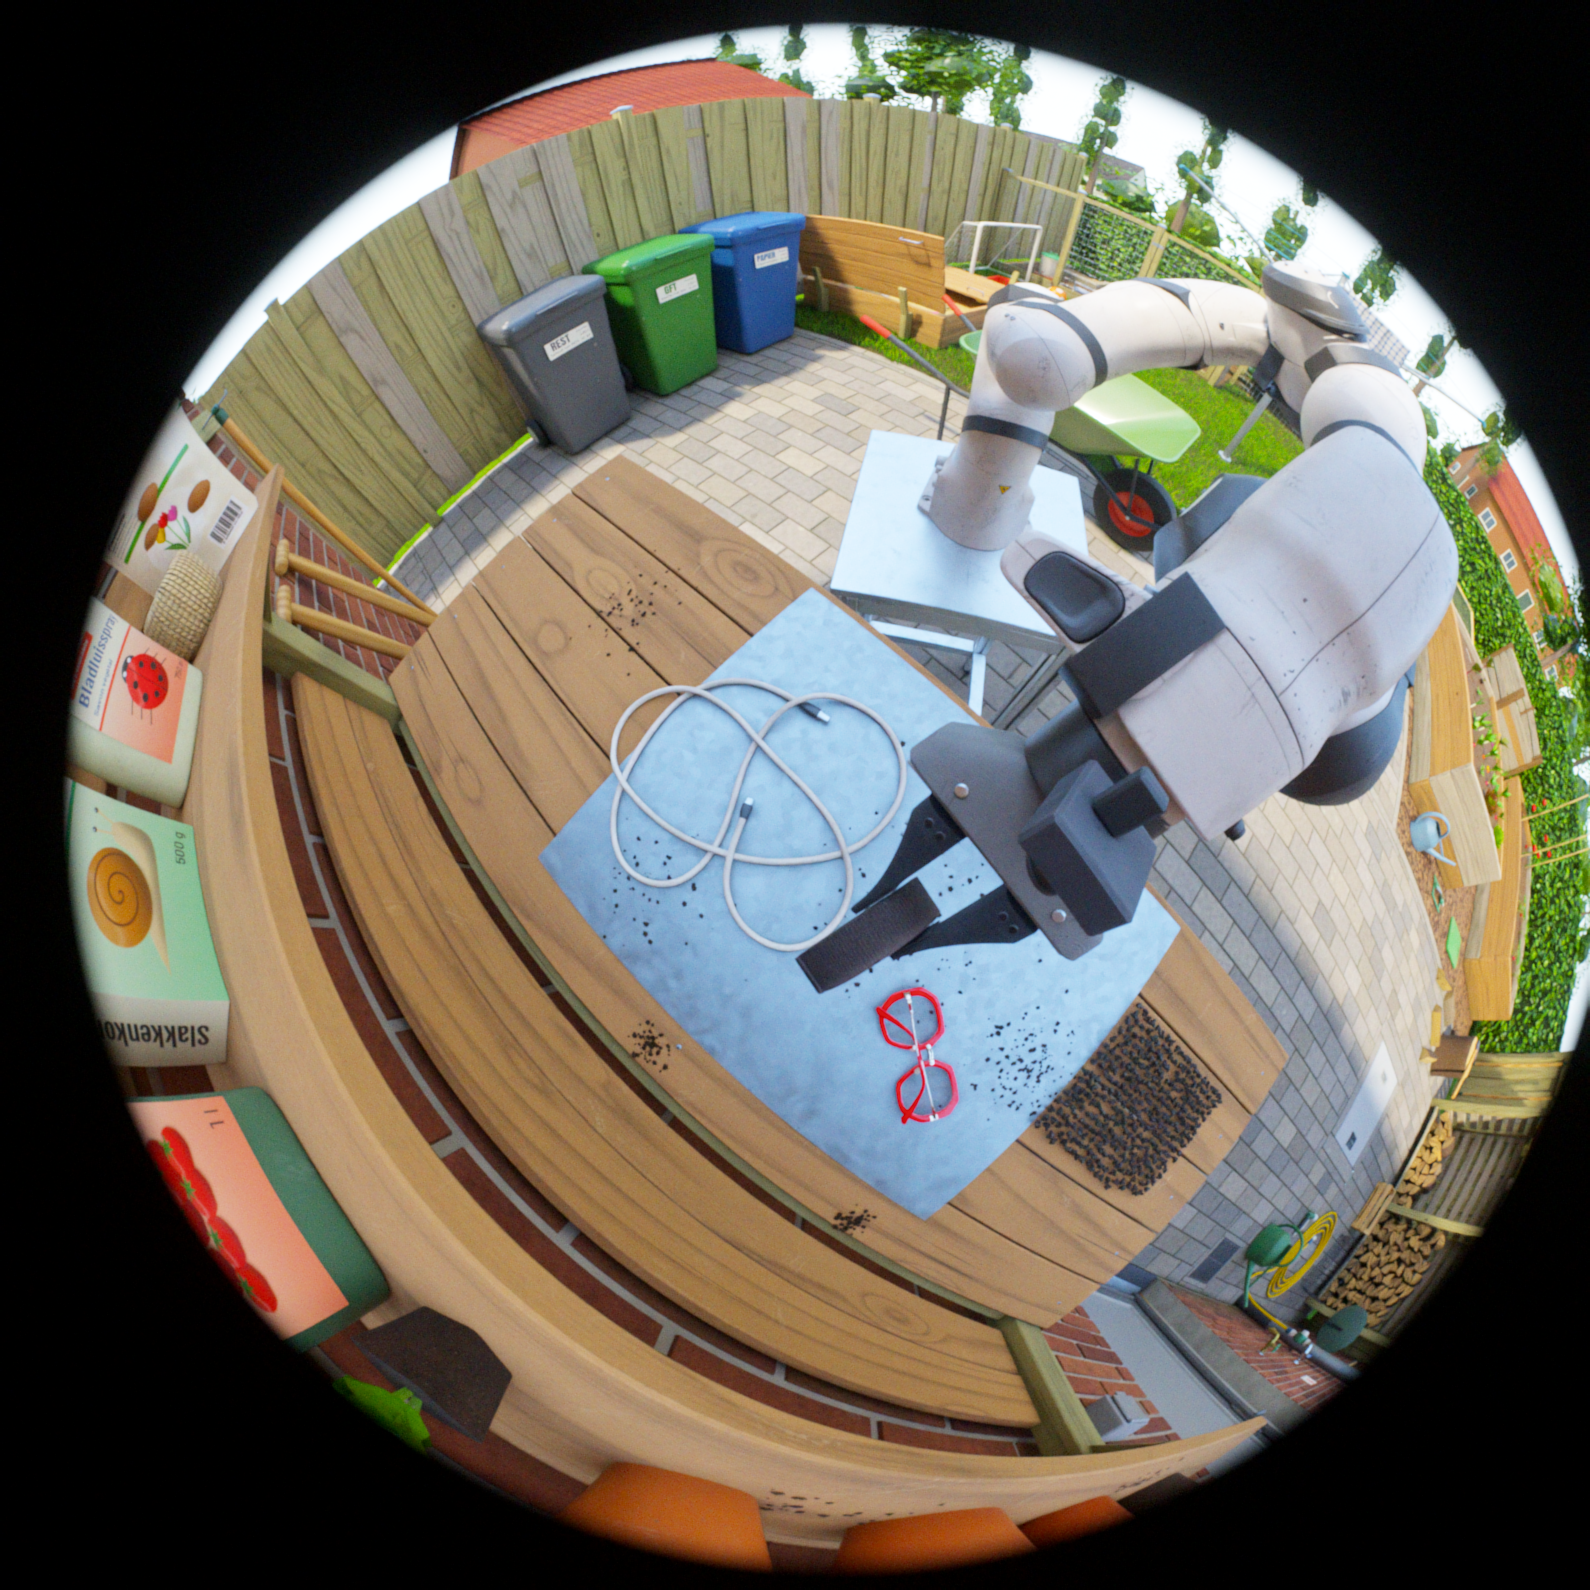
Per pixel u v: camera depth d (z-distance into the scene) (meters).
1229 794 0.120
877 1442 0.053
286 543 0.378
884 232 1.233
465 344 1.013
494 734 0.513
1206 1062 0.435
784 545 1.590
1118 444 1.075
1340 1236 0.835
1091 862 0.108
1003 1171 0.416
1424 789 1.307
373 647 0.568
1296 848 1.373
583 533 0.576
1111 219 1.693
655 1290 0.231
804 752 0.508
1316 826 1.392
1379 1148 0.978
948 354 1.925
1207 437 1.907
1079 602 0.134
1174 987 0.457
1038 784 0.165
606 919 0.470
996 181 1.389
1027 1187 0.410
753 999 0.457
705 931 0.470
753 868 0.483
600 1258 0.228
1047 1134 0.418
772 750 0.508
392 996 0.276
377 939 0.268
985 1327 0.349
